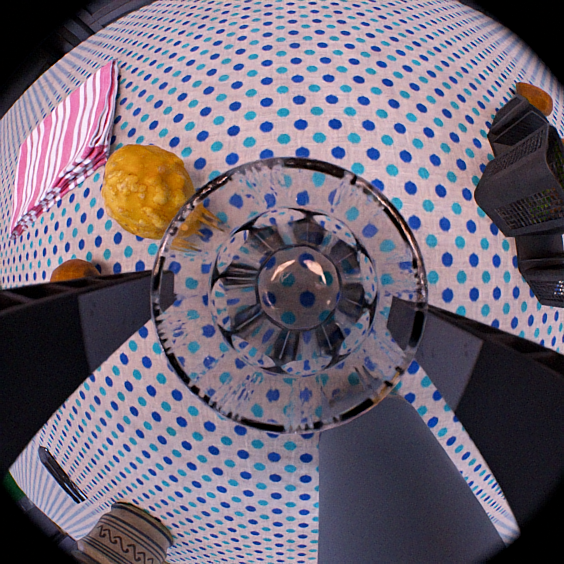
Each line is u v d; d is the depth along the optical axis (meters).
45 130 0.201
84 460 0.224
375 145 0.175
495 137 0.155
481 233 0.168
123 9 0.282
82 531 0.262
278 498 0.194
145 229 0.147
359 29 0.168
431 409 0.177
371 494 0.078
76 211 0.206
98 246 0.203
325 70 0.176
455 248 0.171
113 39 0.202
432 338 0.069
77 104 0.194
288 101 0.181
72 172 0.184
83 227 0.205
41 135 0.201
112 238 0.201
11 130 0.238
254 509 0.197
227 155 0.187
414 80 0.167
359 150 0.177
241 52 0.183
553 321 0.158
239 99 0.185
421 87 0.166
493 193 0.140
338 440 0.135
